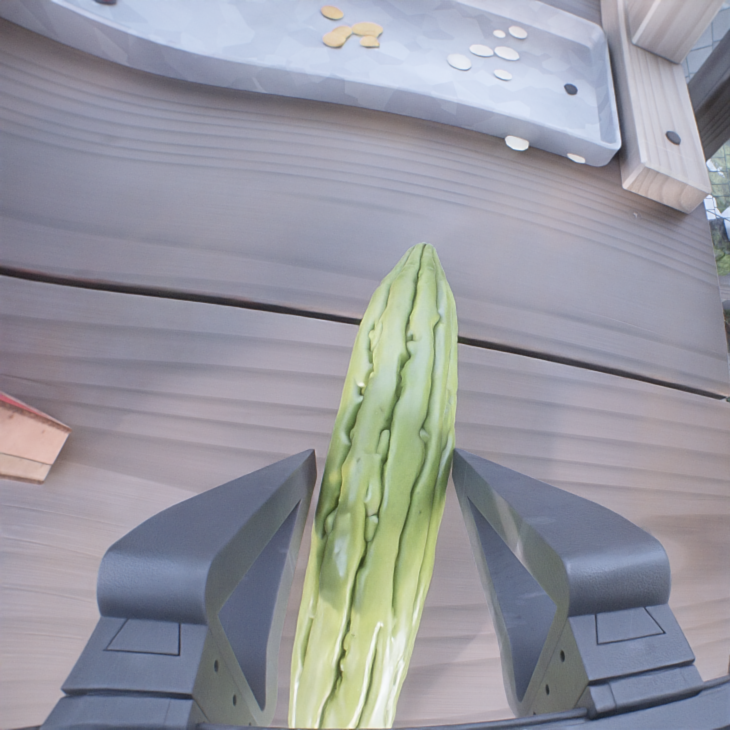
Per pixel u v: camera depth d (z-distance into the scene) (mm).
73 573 129
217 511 85
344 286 175
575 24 235
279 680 140
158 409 148
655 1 206
